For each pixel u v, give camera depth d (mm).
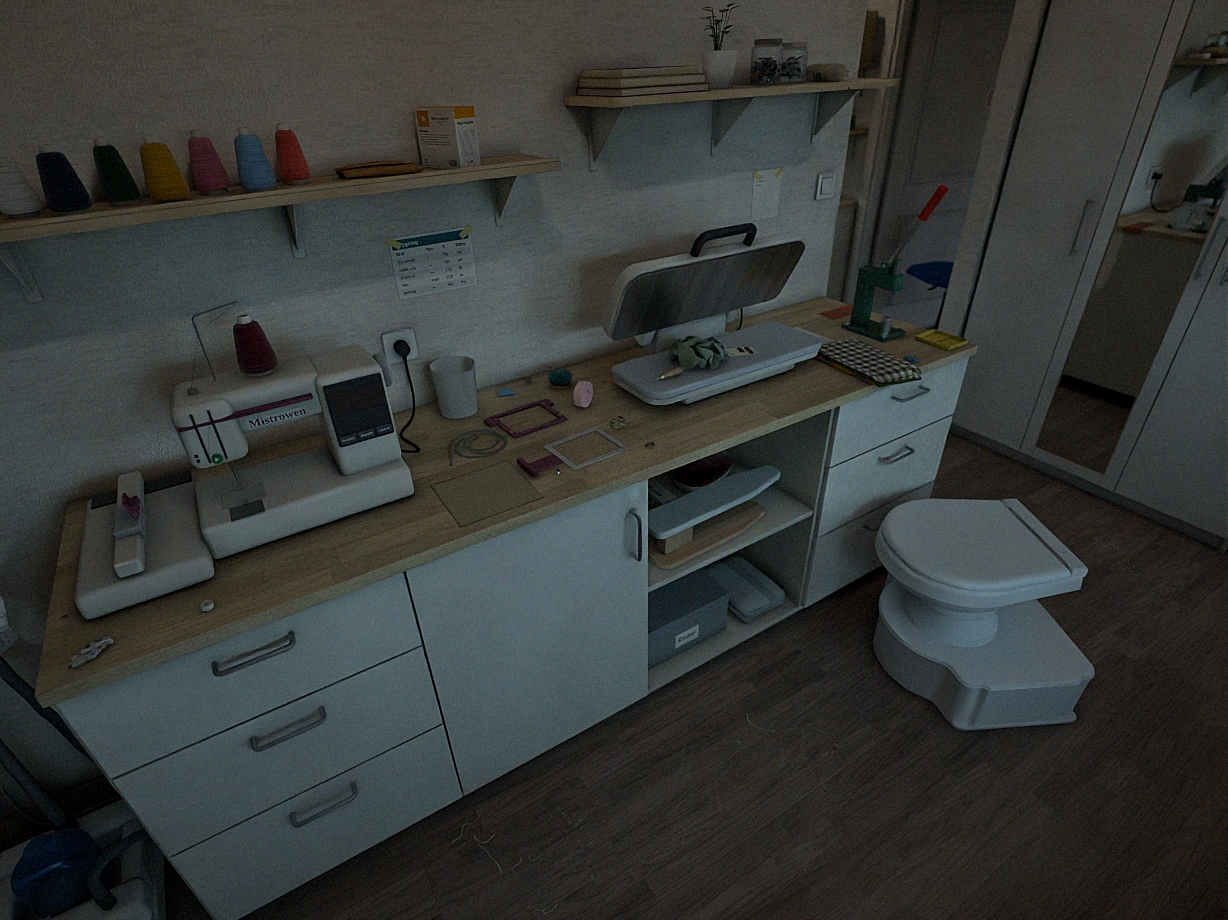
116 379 1397
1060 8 2378
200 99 1267
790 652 2156
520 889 1565
